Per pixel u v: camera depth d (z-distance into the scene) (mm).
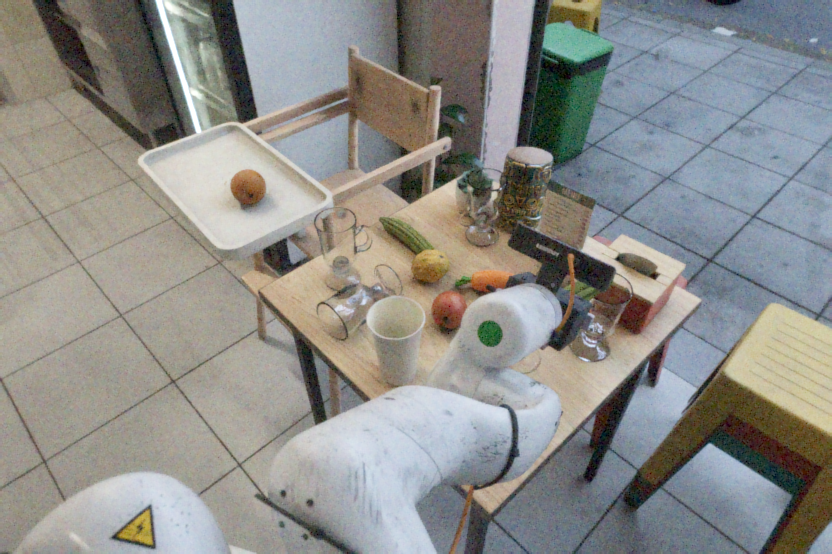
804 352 1165
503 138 2025
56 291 2122
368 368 964
